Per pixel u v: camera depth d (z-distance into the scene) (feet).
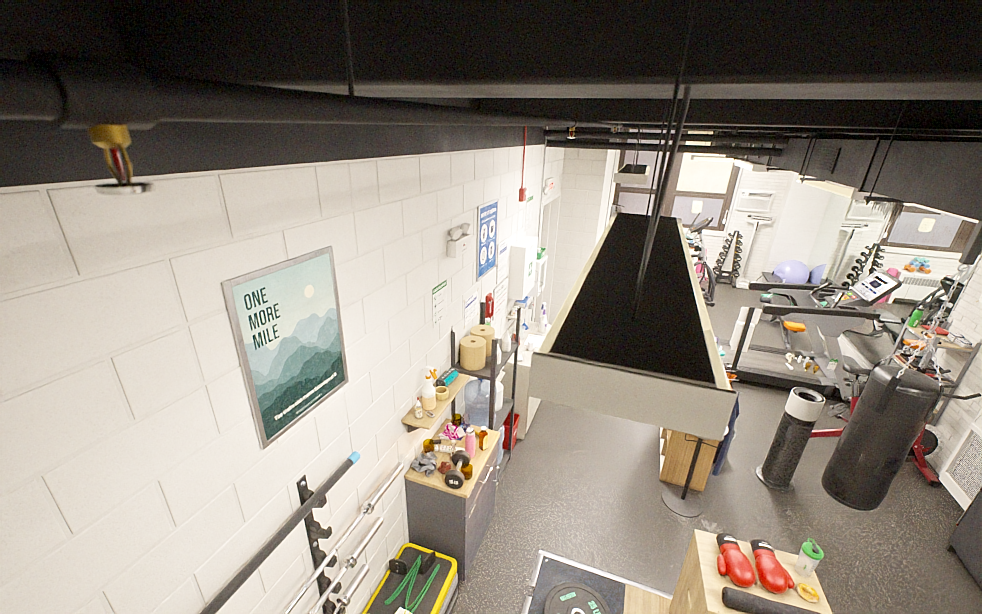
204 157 3.895
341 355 6.271
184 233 3.841
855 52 1.812
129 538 3.834
